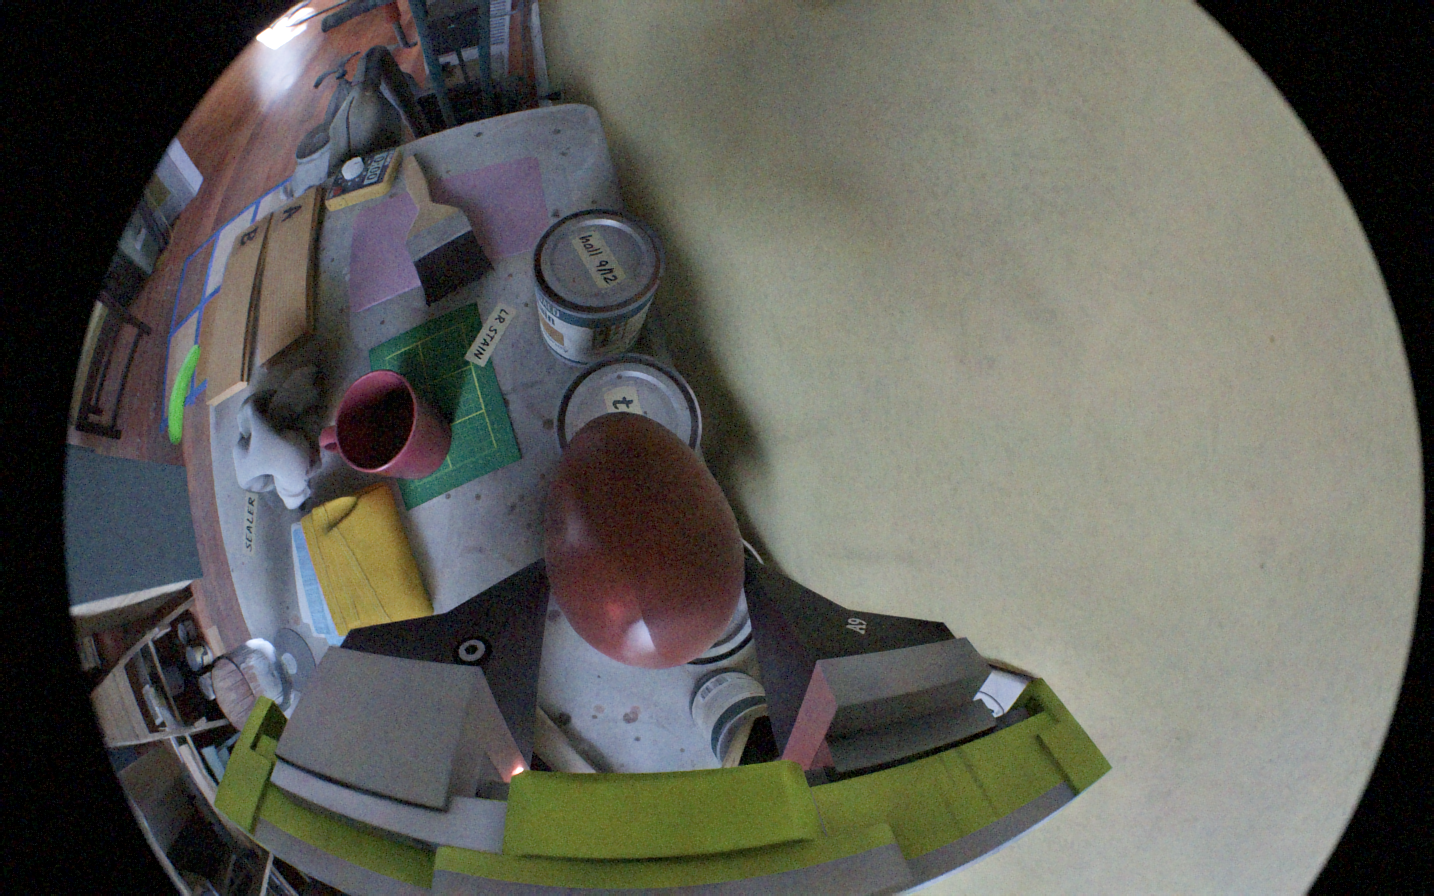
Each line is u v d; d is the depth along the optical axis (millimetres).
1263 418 51
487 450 346
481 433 344
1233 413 62
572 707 376
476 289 336
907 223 155
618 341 344
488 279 340
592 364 274
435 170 295
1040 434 140
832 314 229
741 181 247
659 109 298
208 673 451
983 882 235
